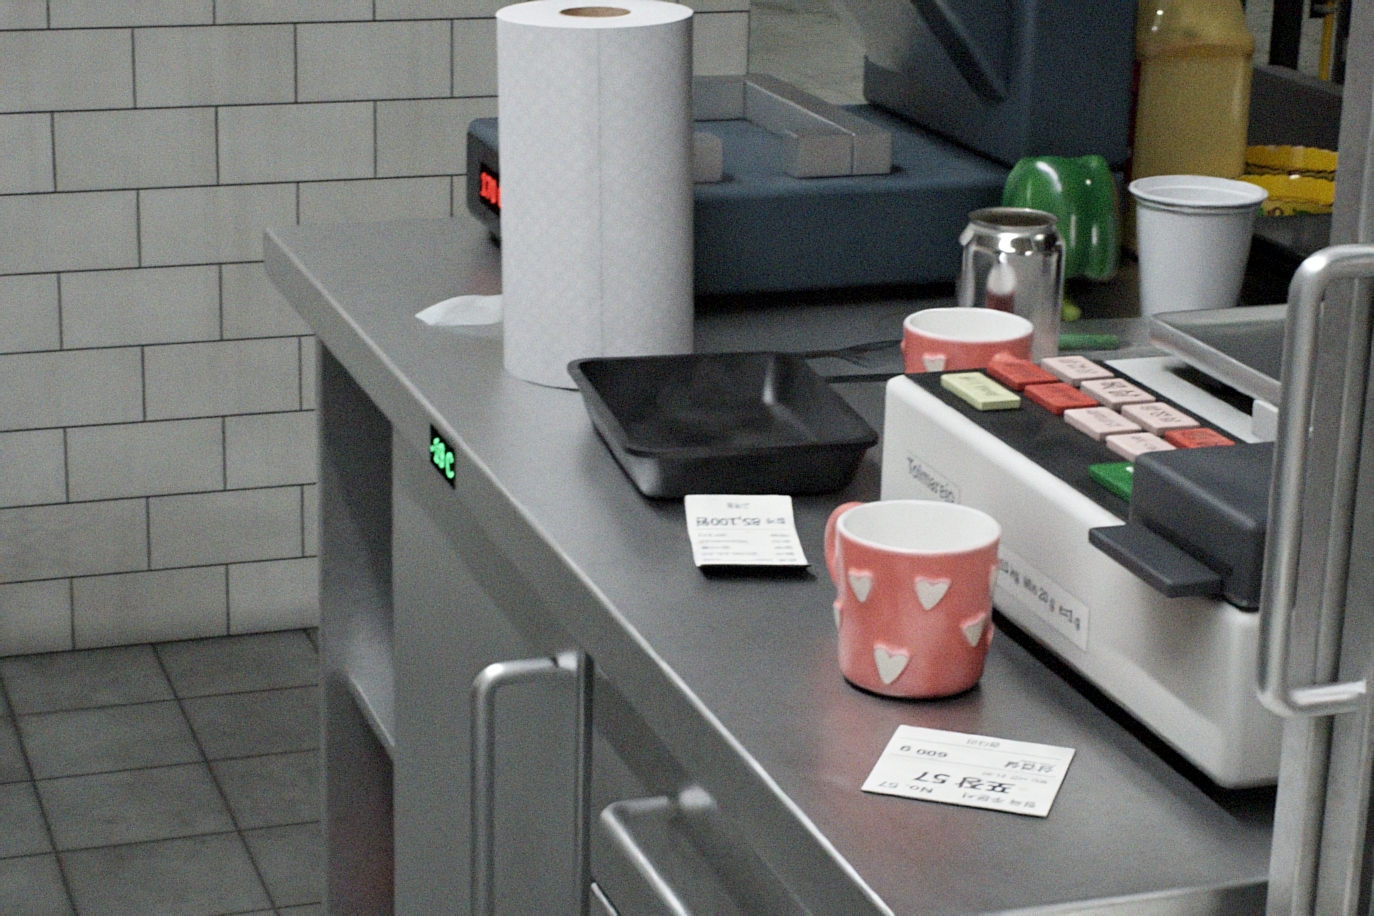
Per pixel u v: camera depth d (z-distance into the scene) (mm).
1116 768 1264
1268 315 1566
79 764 3337
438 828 1917
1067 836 1194
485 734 1608
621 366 1761
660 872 1344
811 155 2023
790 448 1596
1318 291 1019
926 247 2048
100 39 3467
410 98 3616
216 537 3700
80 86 3475
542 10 1816
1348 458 1067
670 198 1803
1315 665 1091
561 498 1608
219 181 3566
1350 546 1079
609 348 1810
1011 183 2022
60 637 3670
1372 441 1056
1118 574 1282
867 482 1651
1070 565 1327
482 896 1638
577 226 1786
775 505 1583
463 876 1860
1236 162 2209
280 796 3265
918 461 1484
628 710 1491
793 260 2016
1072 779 1251
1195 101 2181
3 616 3636
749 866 1329
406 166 3640
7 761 3339
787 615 1438
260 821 3199
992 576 1324
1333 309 1060
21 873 3058
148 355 3600
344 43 3567
